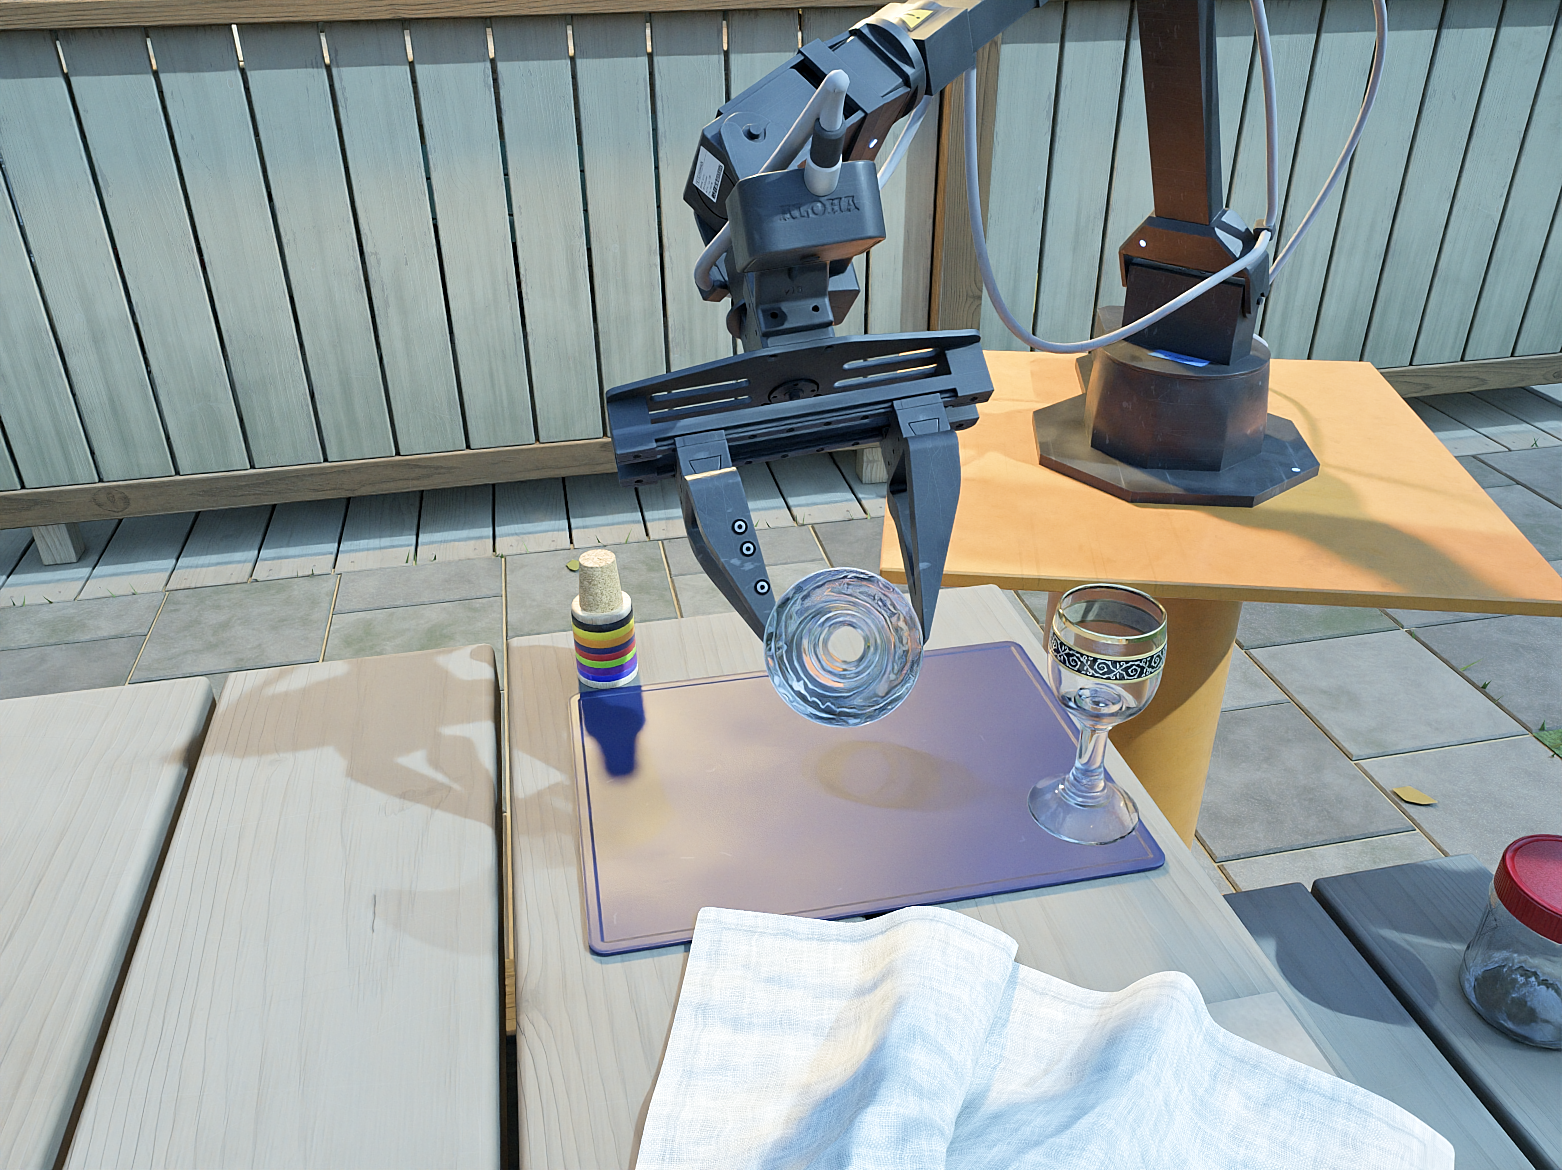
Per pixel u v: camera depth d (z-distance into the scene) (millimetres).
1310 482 890
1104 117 2215
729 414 465
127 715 618
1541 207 2495
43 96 1858
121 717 617
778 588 2195
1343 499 866
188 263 2015
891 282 2284
